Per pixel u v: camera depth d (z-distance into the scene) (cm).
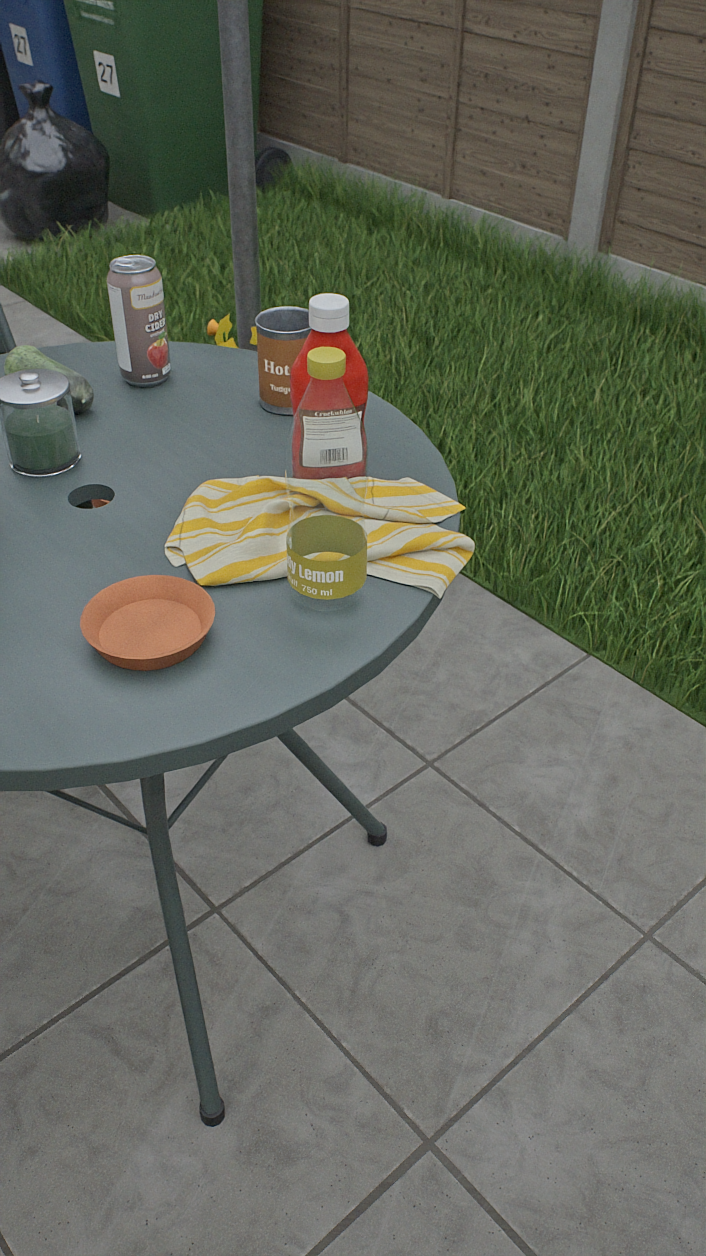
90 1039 140.4
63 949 151.1
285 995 145.8
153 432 123.2
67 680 89.7
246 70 177.8
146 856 164.3
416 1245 121.4
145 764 83.6
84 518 109.0
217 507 108.9
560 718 189.0
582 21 303.9
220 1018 142.9
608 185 318.3
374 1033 141.5
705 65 282.2
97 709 87.0
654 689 194.6
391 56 363.5
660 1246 121.5
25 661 91.5
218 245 347.9
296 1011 143.9
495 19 325.7
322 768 150.7
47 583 100.3
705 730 187.0
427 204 378.1
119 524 108.2
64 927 154.0
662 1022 143.2
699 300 311.5
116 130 380.5
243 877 161.2
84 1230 122.1
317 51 389.5
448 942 152.7
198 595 95.8
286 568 100.6
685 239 307.9
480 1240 121.9
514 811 172.0
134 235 359.2
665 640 194.1
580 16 303.7
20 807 171.7
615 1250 121.1
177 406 128.3
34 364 125.9
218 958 150.1
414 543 103.1
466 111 349.1
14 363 127.4
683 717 189.5
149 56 350.1
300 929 154.1
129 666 90.0
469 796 174.7
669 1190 126.3
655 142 302.6
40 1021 142.4
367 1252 120.7
